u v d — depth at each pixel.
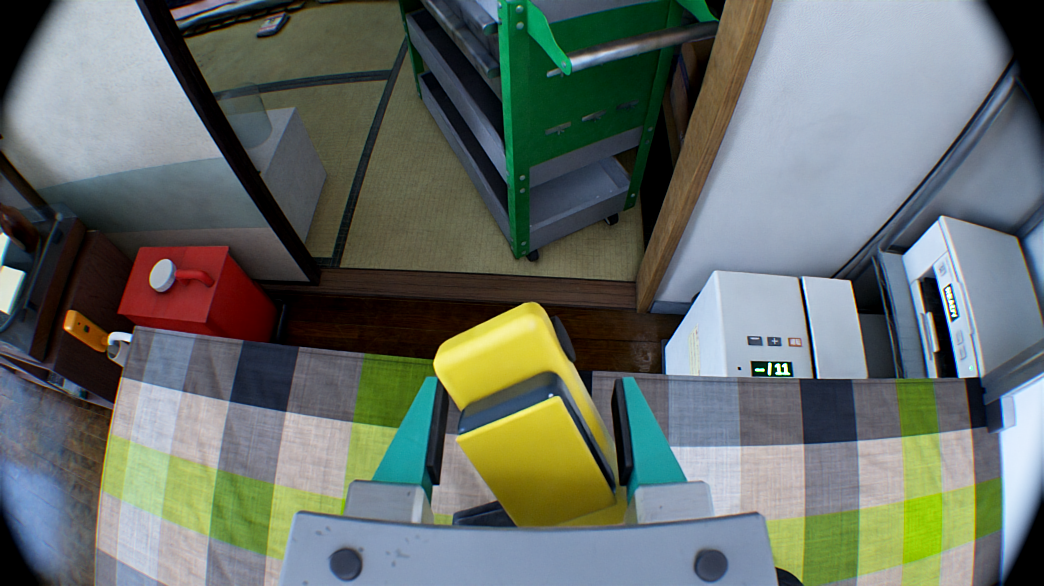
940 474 0.399
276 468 0.431
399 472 0.114
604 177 1.357
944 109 0.527
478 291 1.299
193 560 0.385
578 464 0.117
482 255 1.345
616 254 1.340
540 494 0.121
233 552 0.393
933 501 0.386
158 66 0.598
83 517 0.997
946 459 0.405
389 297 1.298
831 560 0.377
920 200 0.701
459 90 1.064
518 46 0.694
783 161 0.728
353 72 1.704
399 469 0.115
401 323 1.267
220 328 0.979
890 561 0.366
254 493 0.420
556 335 0.128
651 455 0.117
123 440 0.435
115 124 0.703
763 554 0.078
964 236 0.676
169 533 0.395
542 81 0.788
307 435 0.446
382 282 1.313
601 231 1.371
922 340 0.758
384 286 1.311
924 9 0.392
